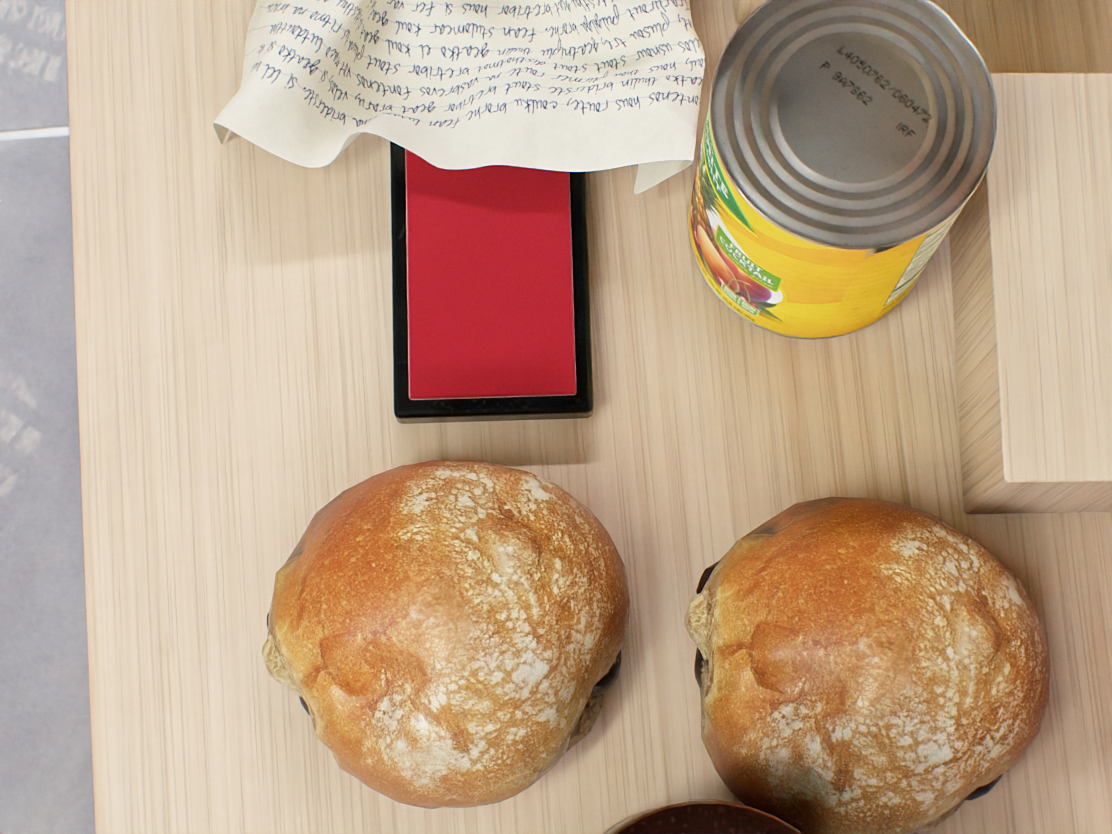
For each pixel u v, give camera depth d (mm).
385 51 641
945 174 529
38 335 1510
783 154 531
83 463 618
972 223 593
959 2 646
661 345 624
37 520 1482
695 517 613
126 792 598
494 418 613
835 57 535
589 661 563
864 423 619
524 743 555
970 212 596
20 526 1482
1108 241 568
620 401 620
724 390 621
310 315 626
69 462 1491
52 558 1477
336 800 597
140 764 599
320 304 627
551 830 595
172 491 615
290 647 566
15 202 1530
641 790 597
